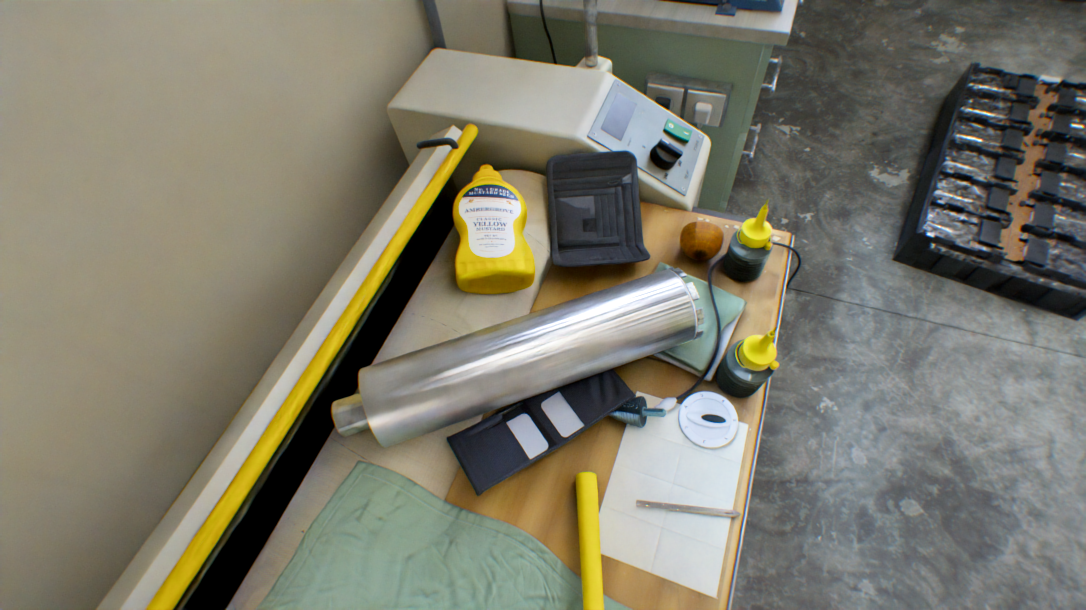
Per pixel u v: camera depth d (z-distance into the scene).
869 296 1.672
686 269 0.677
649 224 0.723
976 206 1.660
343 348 0.677
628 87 0.763
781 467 1.414
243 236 0.684
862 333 1.605
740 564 1.299
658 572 0.493
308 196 0.775
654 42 1.130
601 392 0.563
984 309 1.613
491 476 0.510
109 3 0.483
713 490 0.528
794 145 2.064
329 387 0.670
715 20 1.053
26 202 0.464
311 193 0.779
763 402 0.579
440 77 0.792
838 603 1.238
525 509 0.535
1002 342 1.551
